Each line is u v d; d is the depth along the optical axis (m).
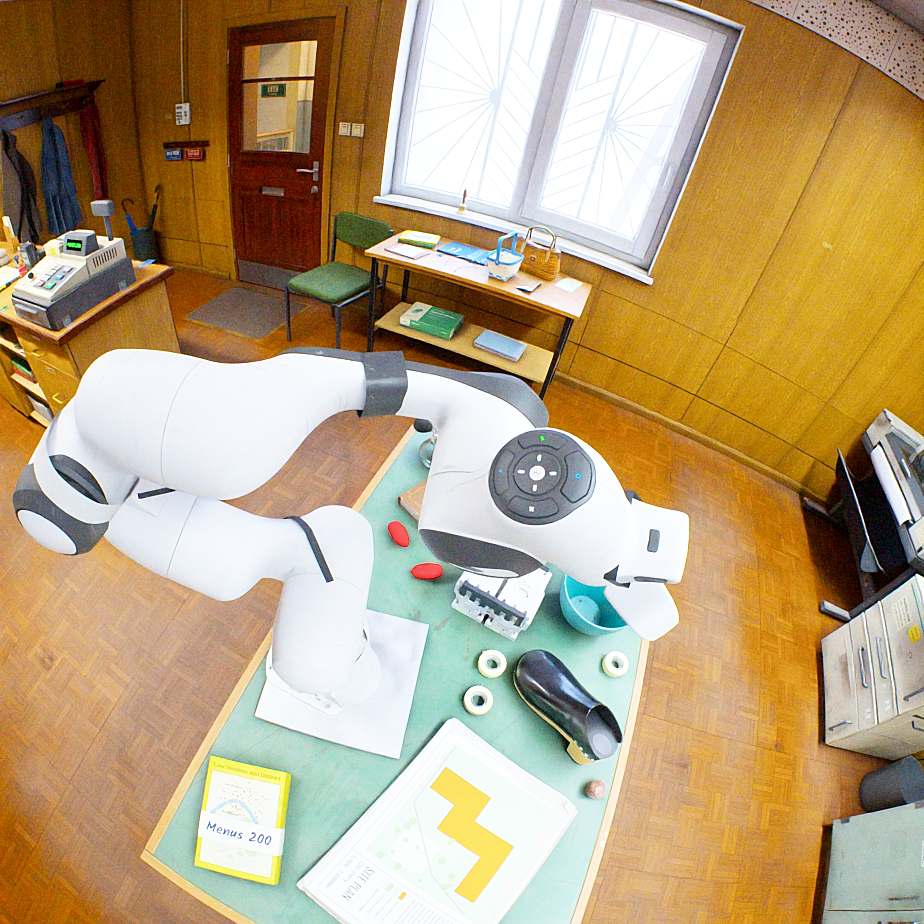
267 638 0.818
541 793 0.717
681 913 1.085
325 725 0.727
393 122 2.009
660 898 1.126
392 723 0.757
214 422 0.281
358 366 0.353
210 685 1.362
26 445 1.760
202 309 2.808
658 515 0.384
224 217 2.718
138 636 1.387
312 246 2.740
